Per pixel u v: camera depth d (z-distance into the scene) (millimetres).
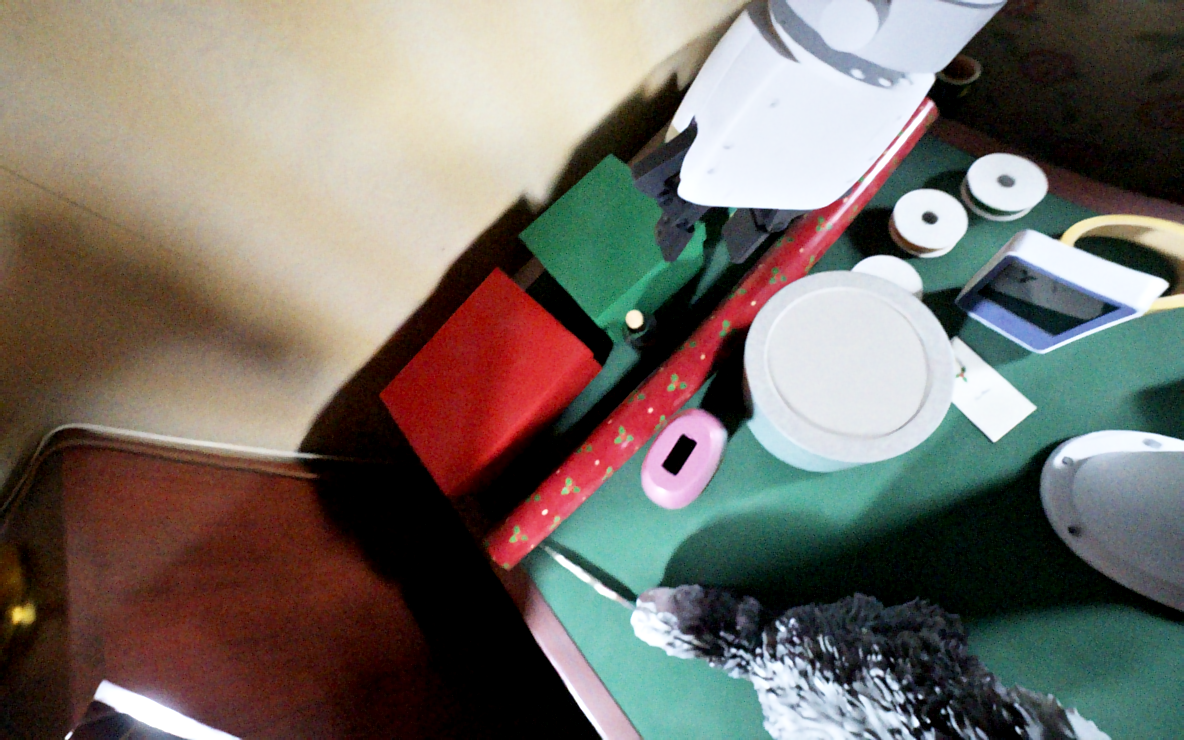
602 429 469
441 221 564
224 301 457
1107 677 267
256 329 503
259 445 624
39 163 290
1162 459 252
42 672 273
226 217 406
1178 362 303
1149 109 436
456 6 404
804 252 441
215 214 398
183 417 515
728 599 372
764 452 429
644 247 462
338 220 479
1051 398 330
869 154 203
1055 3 426
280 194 424
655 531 446
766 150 202
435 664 541
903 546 345
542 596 469
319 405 646
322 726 371
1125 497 258
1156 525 243
